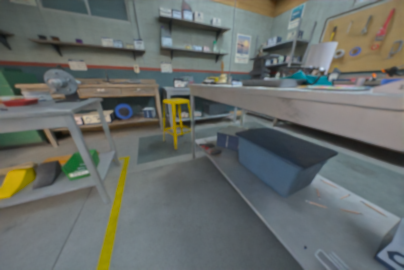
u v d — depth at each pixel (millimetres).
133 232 796
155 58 2381
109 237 769
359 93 249
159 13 2071
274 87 476
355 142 2027
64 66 1954
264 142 831
